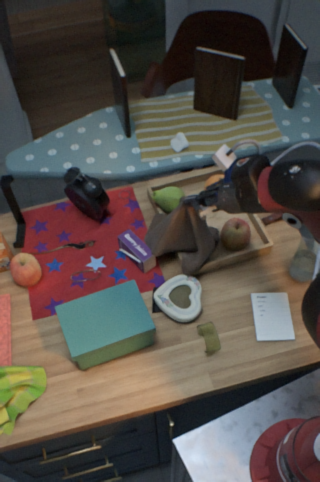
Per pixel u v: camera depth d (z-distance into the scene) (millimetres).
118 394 976
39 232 1157
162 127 1353
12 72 2432
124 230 1152
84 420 954
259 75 1937
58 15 3176
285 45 1276
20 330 1043
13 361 1012
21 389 982
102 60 2904
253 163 748
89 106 2702
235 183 786
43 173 1288
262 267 1099
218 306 1057
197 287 1047
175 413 1135
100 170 1283
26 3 3259
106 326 942
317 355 1002
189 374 991
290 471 732
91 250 1129
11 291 1087
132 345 982
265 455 873
